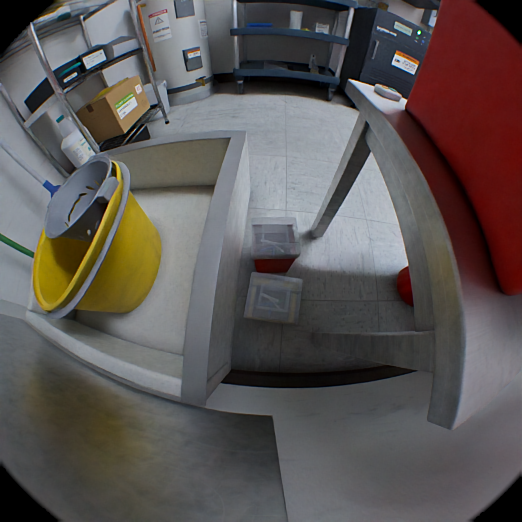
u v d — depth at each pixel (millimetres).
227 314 387
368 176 717
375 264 564
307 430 167
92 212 254
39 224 427
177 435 124
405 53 444
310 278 545
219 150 458
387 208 654
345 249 581
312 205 641
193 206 573
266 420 192
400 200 170
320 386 350
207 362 236
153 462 72
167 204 577
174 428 137
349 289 533
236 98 1002
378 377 360
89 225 266
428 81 87
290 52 893
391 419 155
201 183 590
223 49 865
